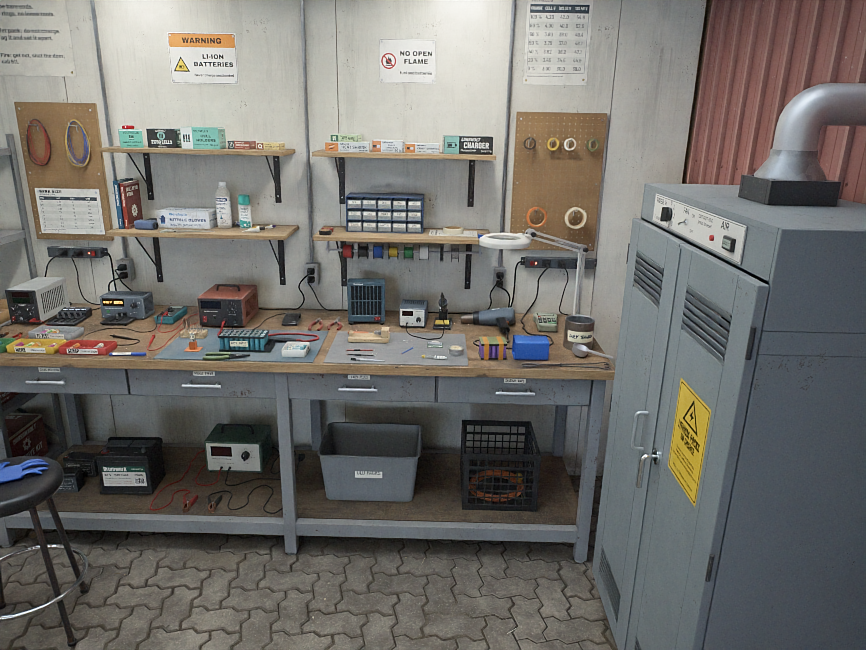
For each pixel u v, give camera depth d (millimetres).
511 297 3174
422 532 2759
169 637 2355
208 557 2781
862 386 1359
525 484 2831
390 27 2811
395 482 2880
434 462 3261
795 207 1581
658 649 1813
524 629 2423
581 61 2839
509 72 2833
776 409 1379
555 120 2894
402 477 2869
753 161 2346
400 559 2800
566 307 3186
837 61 1854
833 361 1343
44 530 2938
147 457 2879
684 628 1632
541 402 2566
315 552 2826
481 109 2908
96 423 3424
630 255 2162
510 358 2593
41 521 2773
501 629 2422
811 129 1584
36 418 3257
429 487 3041
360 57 2850
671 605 1723
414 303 2981
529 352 2559
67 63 2876
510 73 2833
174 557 2777
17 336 2727
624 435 2184
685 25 2789
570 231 3046
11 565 2718
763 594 1525
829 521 1461
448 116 2920
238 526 2764
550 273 3134
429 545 2895
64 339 2695
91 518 2765
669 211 1842
